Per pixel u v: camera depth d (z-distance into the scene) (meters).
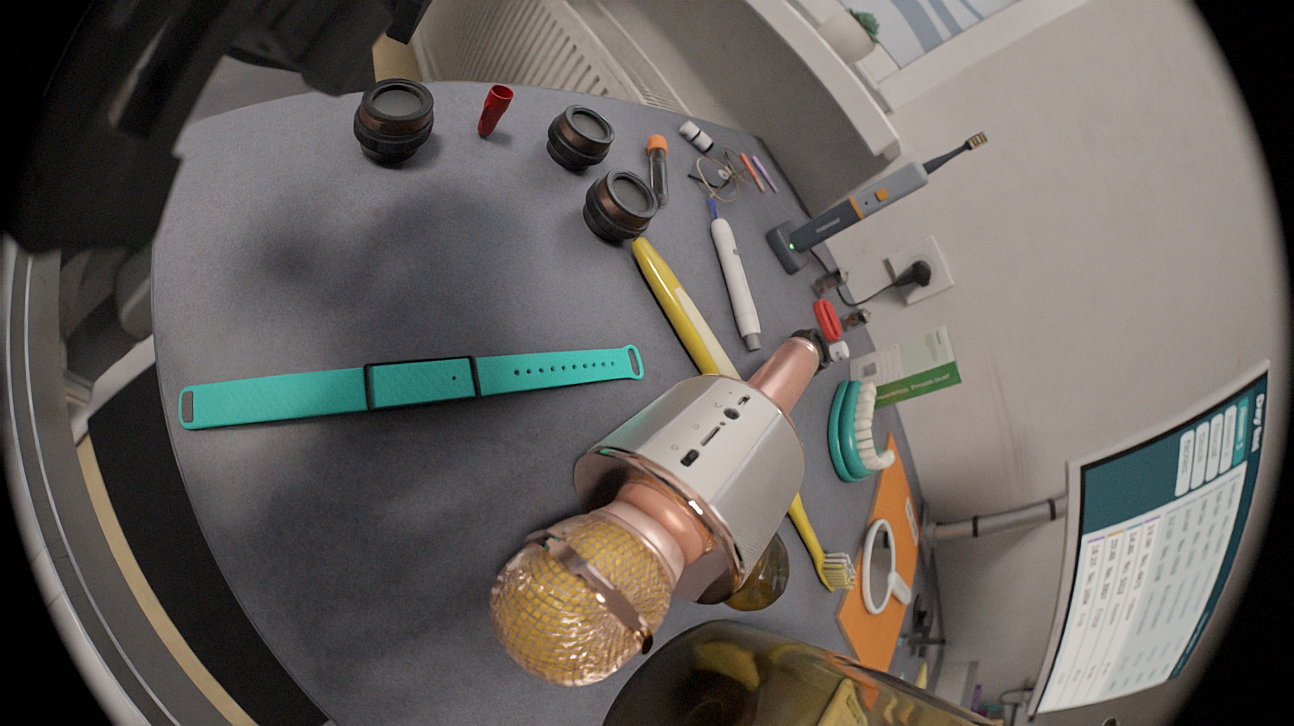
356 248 0.125
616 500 0.126
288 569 0.071
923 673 0.367
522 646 0.073
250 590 0.057
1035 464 0.359
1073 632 0.126
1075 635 0.122
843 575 0.227
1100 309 0.238
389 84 0.123
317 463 0.094
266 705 0.150
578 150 0.204
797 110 0.478
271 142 0.100
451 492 0.124
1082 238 0.237
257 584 0.060
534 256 0.185
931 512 0.526
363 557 0.092
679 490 0.101
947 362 0.300
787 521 0.244
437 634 0.097
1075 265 0.258
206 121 0.069
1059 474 0.323
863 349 0.484
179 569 0.155
